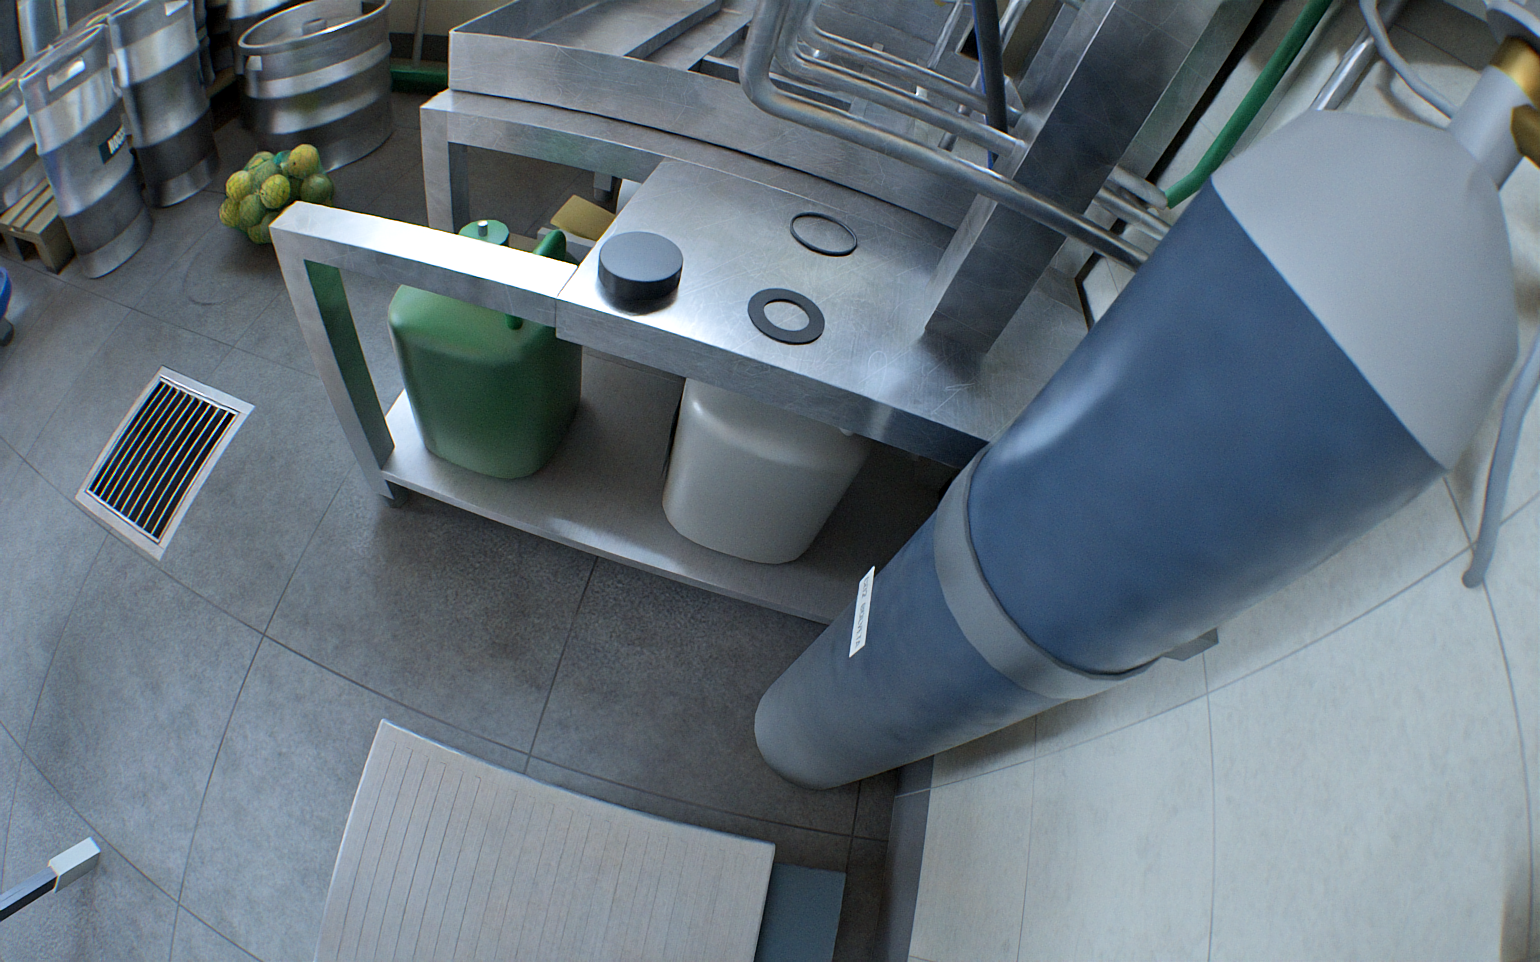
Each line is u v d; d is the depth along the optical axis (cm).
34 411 50.8
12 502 42.4
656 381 85.0
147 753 42.0
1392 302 12.1
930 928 52.1
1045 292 60.2
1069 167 35.8
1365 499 15.6
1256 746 27.4
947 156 32.4
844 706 48.6
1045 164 36.1
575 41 64.4
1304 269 14.1
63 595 43.6
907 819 67.2
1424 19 17.2
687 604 79.6
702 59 62.4
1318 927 17.5
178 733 45.8
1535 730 10.6
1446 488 19.2
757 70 29.5
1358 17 23.7
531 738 64.3
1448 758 14.9
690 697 73.1
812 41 41.8
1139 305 21.6
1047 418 27.1
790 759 64.1
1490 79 7.9
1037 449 27.4
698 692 73.7
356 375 53.9
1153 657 28.2
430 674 64.0
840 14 84.3
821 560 77.4
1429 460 13.4
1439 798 14.5
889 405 43.6
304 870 45.4
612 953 46.9
